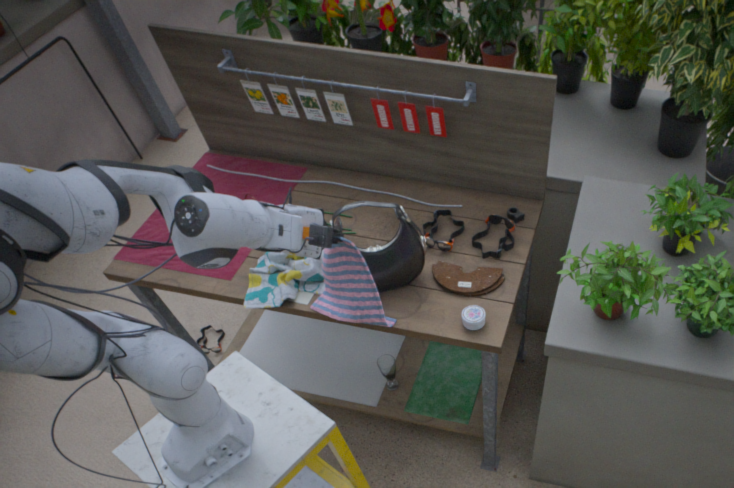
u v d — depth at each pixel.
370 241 1.490
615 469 1.750
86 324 0.776
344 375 1.926
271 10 1.650
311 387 1.898
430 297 1.382
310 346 1.993
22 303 0.713
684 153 1.699
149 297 1.522
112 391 2.161
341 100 1.396
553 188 1.690
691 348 1.233
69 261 2.544
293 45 1.352
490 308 1.365
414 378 1.926
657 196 1.286
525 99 1.340
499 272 1.411
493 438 1.790
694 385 1.261
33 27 2.305
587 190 1.528
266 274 1.394
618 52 1.663
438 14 1.847
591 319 1.273
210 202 0.841
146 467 1.179
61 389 2.162
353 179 1.634
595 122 1.817
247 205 0.908
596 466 1.763
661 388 1.302
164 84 3.066
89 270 2.515
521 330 2.049
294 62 1.391
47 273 2.501
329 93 1.384
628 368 1.241
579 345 1.231
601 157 1.712
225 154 1.693
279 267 1.391
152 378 0.869
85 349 0.778
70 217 0.690
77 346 0.765
